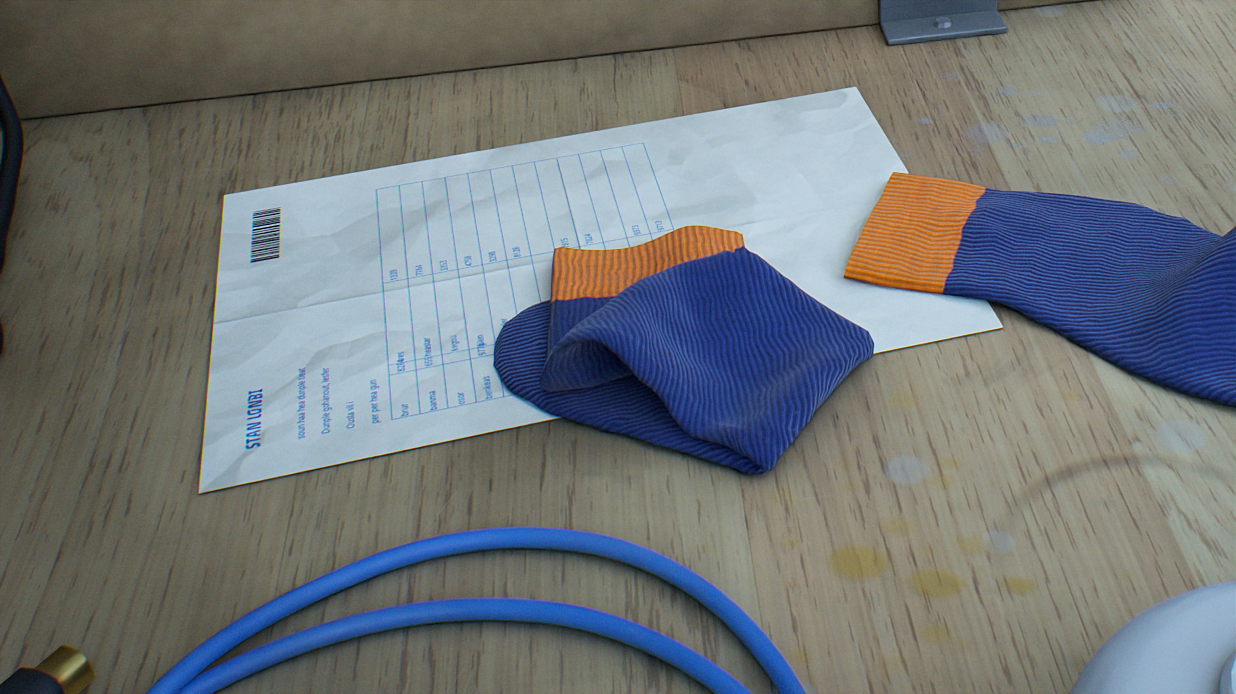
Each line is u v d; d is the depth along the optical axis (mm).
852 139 665
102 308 594
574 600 461
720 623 451
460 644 450
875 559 468
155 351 570
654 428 515
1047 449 503
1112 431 509
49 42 704
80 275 613
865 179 638
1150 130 661
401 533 488
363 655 449
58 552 490
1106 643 377
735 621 444
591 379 525
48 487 514
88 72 712
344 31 719
